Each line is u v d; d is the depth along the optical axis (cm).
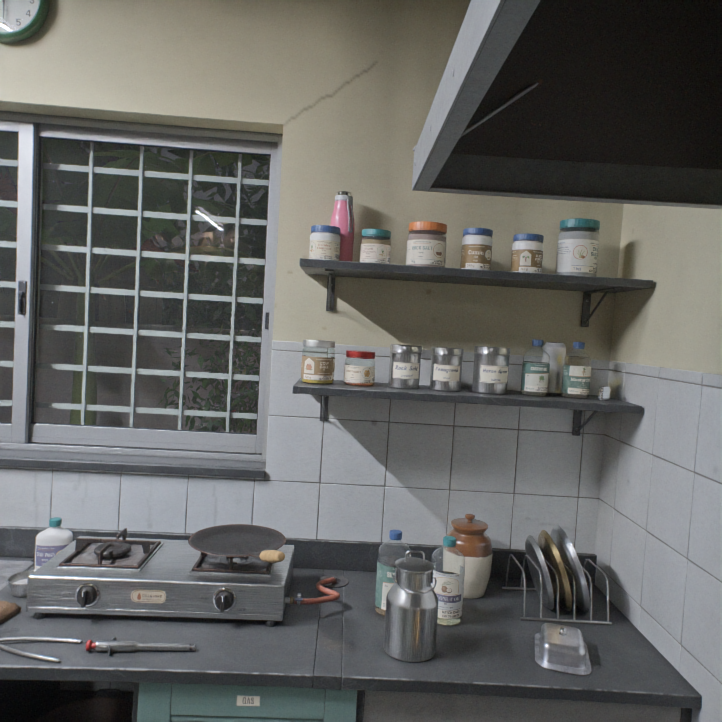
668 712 147.0
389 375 185.0
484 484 202.2
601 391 183.5
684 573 152.6
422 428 200.6
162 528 200.0
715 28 106.7
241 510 200.4
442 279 185.0
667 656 158.5
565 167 117.7
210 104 193.4
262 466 203.4
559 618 176.7
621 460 188.9
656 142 116.0
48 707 192.7
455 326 199.4
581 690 142.5
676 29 106.8
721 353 142.9
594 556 202.7
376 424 200.2
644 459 174.9
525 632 167.0
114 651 145.4
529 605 183.7
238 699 141.9
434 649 151.6
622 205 198.8
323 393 173.0
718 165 118.2
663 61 109.2
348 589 186.6
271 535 181.5
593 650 160.1
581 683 144.5
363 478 201.0
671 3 104.9
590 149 116.6
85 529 198.4
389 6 193.3
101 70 191.9
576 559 173.8
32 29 187.8
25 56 191.1
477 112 113.3
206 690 141.7
